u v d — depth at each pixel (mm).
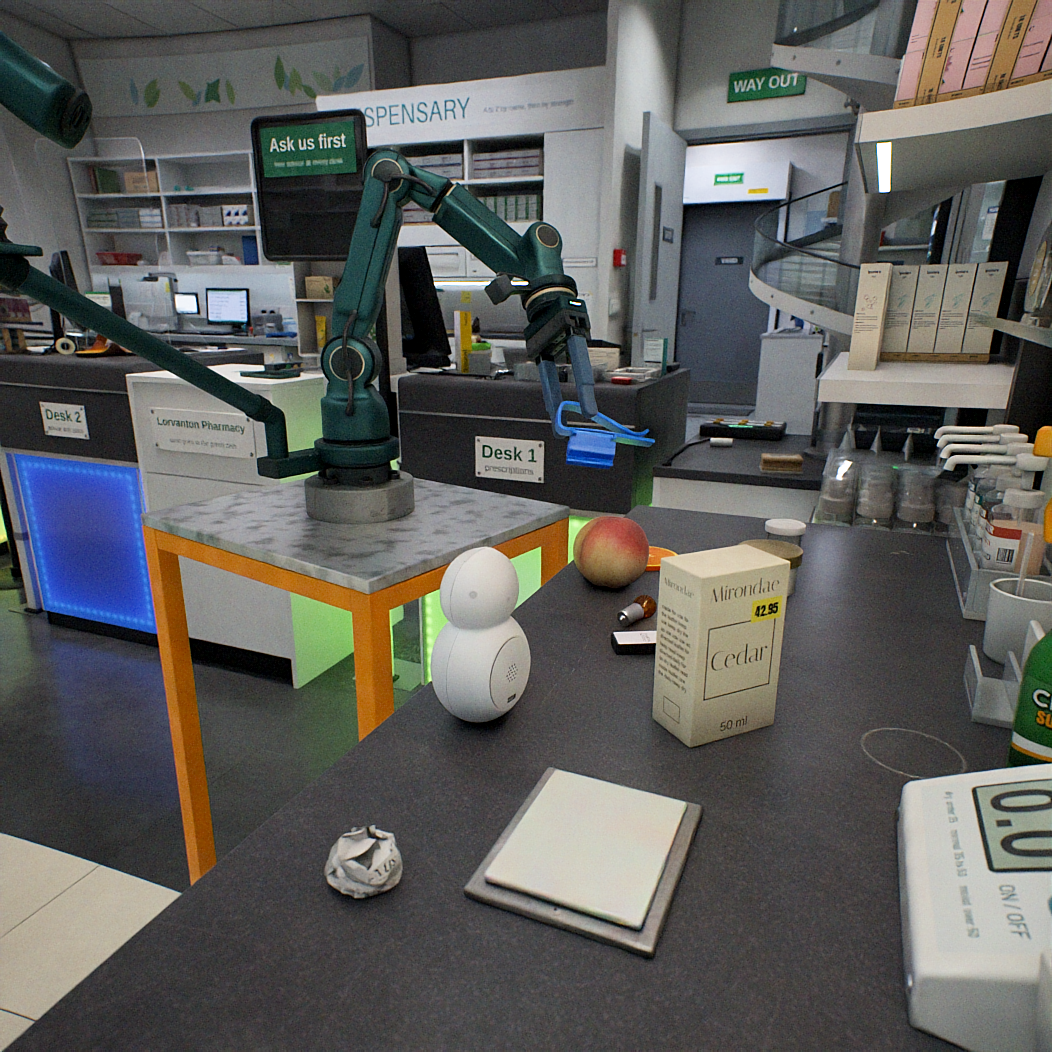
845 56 1630
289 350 5487
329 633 2682
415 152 4925
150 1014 352
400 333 2246
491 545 1004
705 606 518
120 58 6052
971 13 945
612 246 4284
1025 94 914
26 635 2973
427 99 4528
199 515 1086
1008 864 373
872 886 423
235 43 5647
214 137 5923
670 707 561
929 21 958
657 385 2103
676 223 5064
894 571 898
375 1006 352
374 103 4661
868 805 489
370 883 408
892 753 544
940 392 1014
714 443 2178
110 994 363
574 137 4251
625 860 424
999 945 337
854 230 1867
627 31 4081
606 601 807
